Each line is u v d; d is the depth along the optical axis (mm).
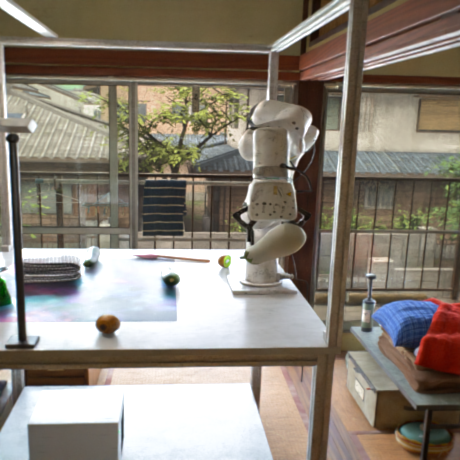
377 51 1941
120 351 1428
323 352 1471
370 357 3035
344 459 2465
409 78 3205
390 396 2682
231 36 3094
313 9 2965
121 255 2397
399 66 3188
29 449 1869
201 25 3071
